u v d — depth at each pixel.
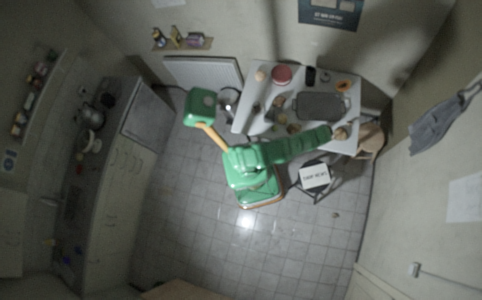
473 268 0.433
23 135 1.136
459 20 0.650
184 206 2.409
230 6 1.357
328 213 2.113
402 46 1.195
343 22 1.224
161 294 1.593
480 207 0.510
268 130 1.696
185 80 2.413
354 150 1.529
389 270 1.163
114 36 1.899
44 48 1.235
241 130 1.736
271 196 2.027
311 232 2.091
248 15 1.413
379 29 1.154
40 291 1.085
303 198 2.207
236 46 1.803
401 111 1.574
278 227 2.168
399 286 0.953
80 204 1.842
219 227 2.274
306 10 1.232
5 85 0.951
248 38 1.666
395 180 1.506
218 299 1.845
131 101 1.886
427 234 0.874
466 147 0.682
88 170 1.727
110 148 1.739
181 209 2.405
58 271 1.457
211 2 1.346
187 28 1.676
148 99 2.123
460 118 0.747
